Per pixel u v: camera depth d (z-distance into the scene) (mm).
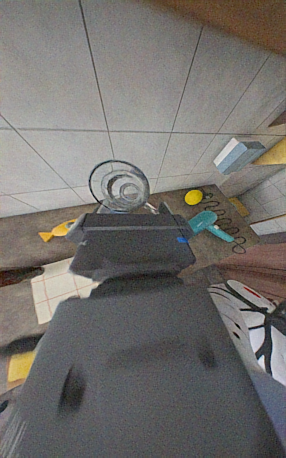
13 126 159
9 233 319
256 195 901
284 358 129
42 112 155
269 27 69
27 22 100
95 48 122
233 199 1013
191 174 429
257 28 68
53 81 134
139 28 119
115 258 60
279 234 795
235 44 150
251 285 891
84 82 142
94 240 69
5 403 649
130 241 72
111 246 67
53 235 334
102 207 116
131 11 109
